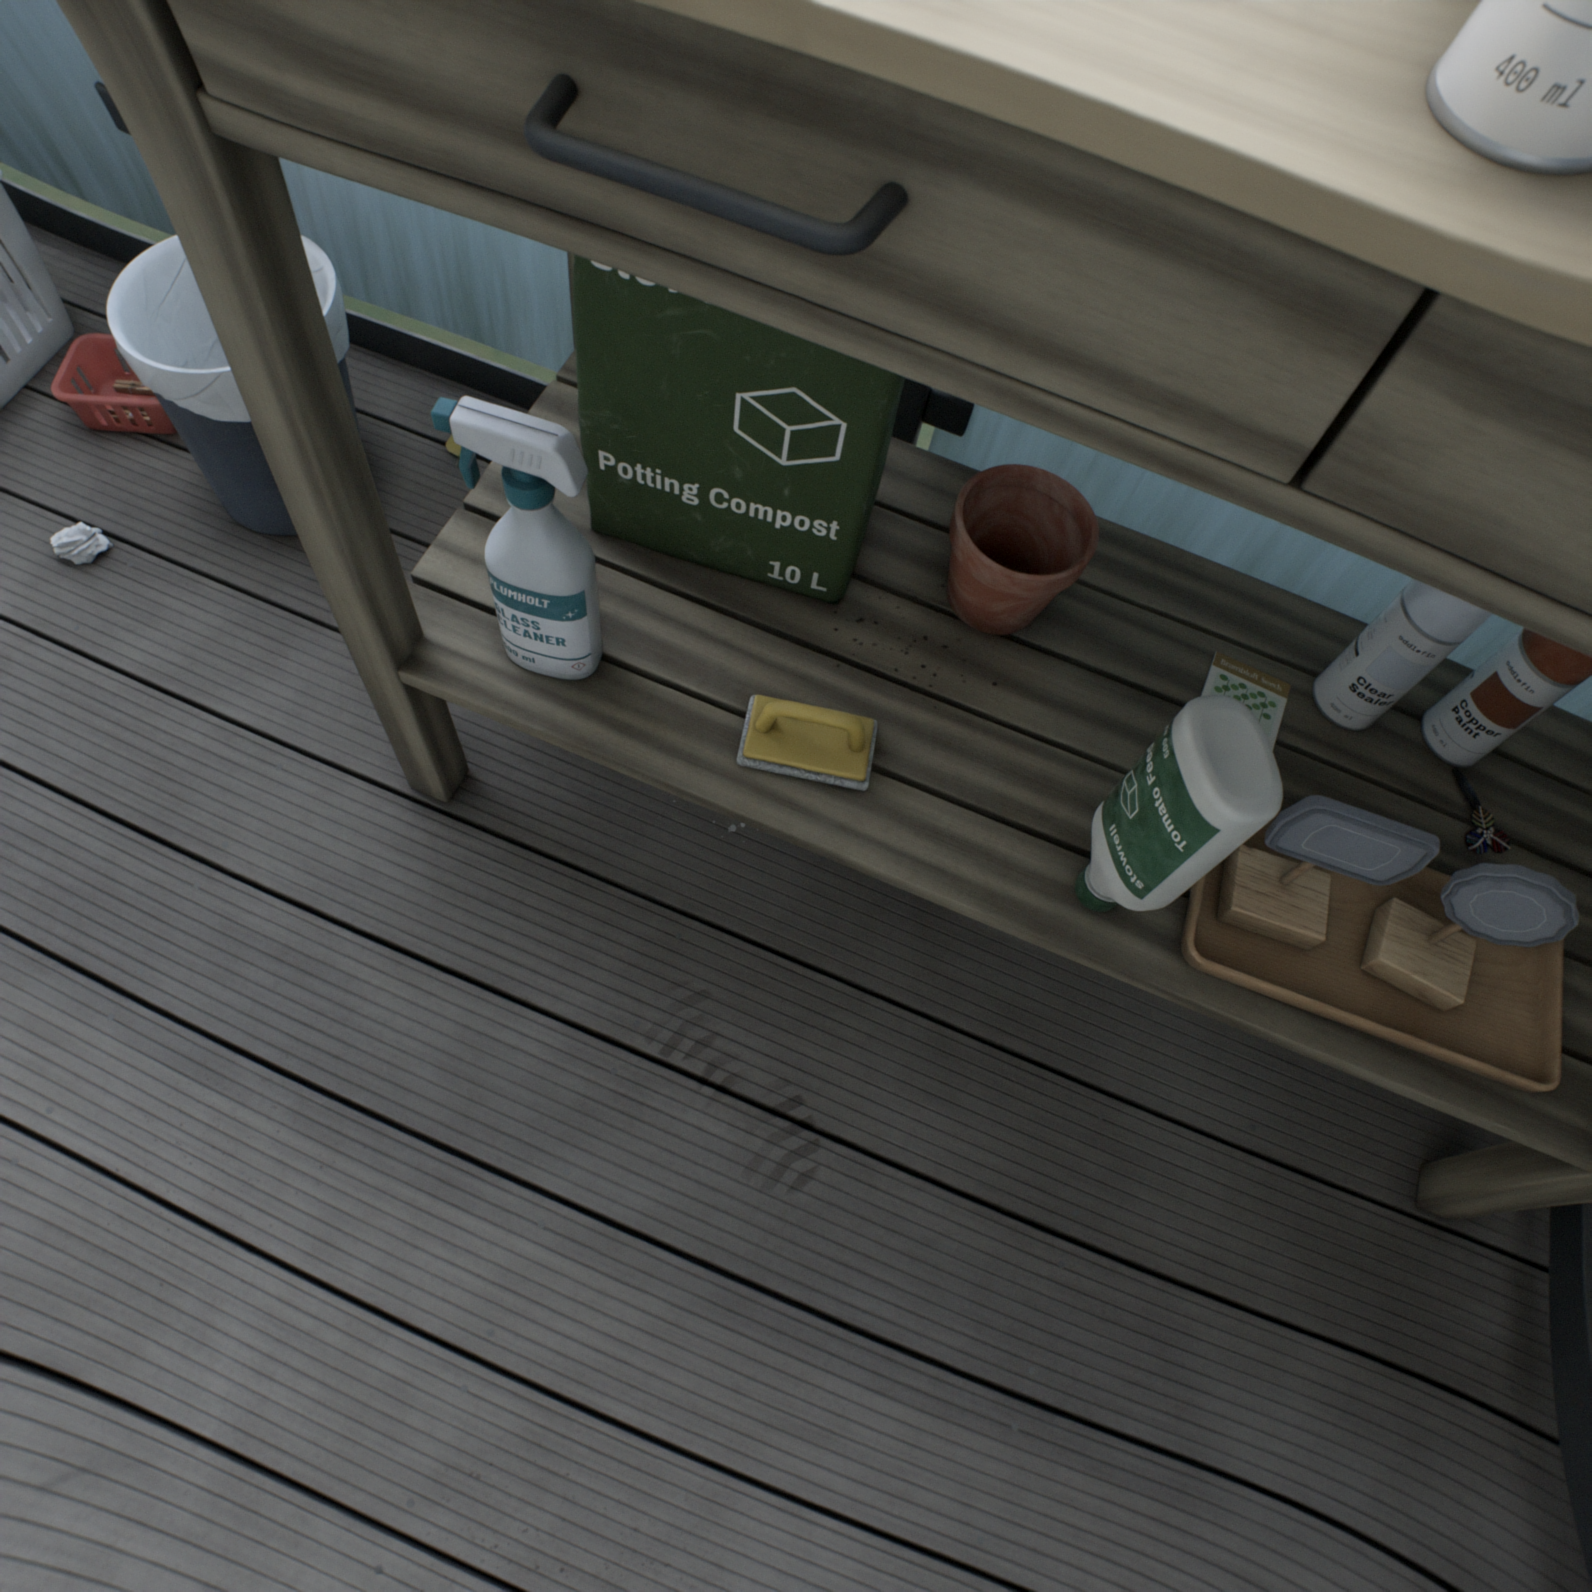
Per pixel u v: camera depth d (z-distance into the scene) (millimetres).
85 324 1345
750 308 457
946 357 441
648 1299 925
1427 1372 965
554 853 1098
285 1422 847
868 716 922
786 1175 984
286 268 569
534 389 1322
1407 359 364
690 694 922
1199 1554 879
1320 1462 921
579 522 978
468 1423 864
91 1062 953
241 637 1167
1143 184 349
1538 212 311
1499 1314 996
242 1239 905
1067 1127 1034
